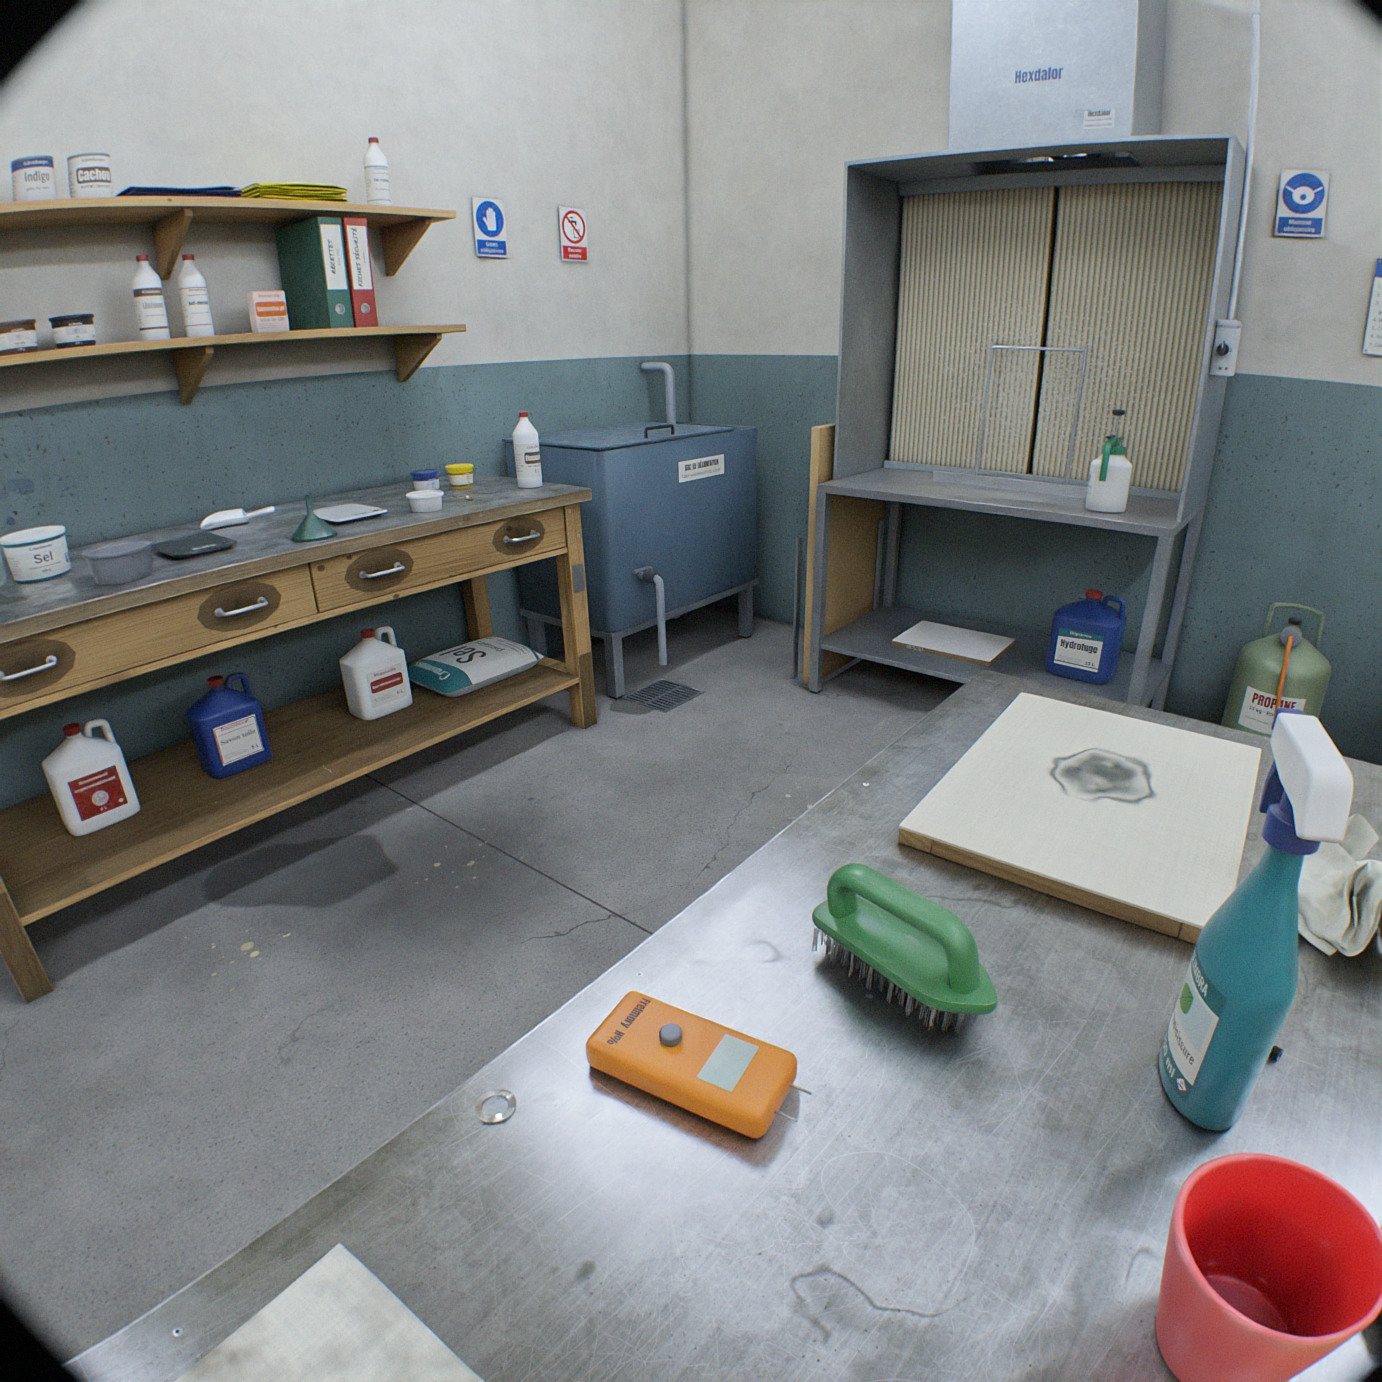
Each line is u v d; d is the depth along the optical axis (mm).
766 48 3238
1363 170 2193
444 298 2907
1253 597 2844
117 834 2029
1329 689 2773
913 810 835
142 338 2038
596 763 2834
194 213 2028
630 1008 586
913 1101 538
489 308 3068
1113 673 2902
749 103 3375
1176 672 3102
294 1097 1553
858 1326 402
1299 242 2387
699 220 3730
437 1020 1758
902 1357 386
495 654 2962
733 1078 527
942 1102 536
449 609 3272
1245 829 788
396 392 2858
